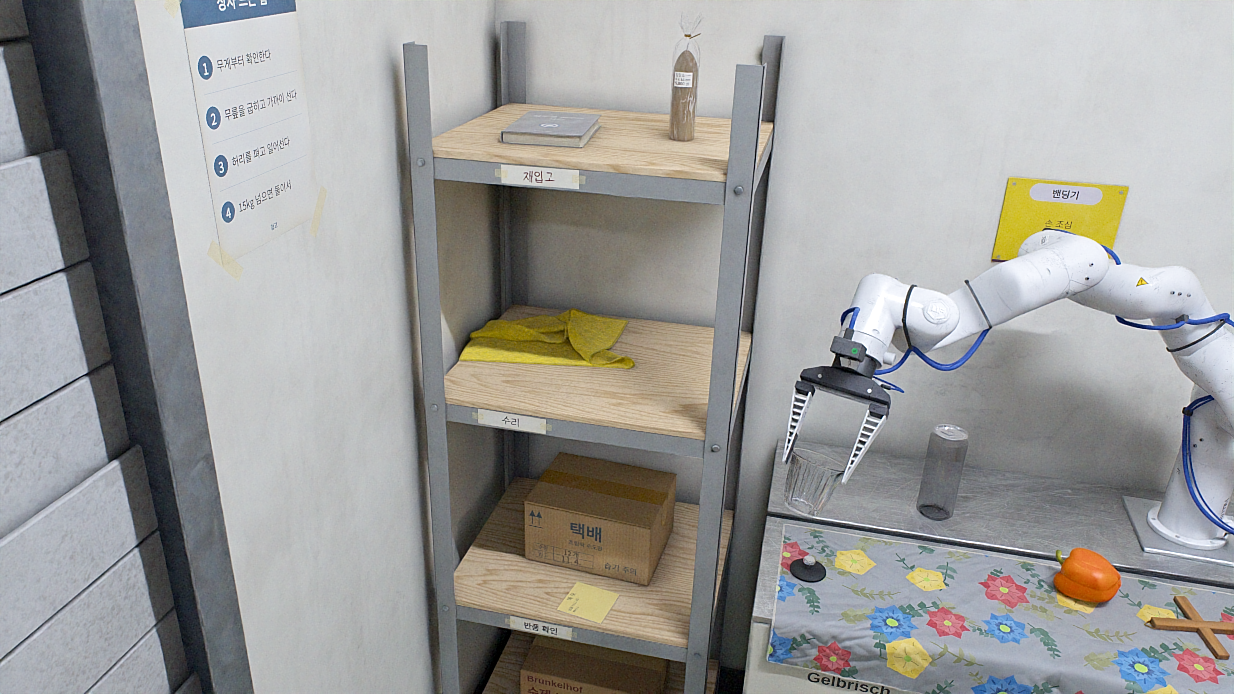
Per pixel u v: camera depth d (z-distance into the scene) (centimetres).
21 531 67.2
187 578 86.4
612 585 177.7
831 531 162.0
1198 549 159.3
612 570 178.6
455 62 158.4
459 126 154.1
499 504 201.6
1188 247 162.0
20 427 67.2
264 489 116.3
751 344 183.1
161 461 81.2
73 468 72.7
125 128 65.2
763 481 200.6
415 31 141.9
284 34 108.3
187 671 88.6
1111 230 163.5
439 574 170.3
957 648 135.7
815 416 191.5
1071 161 160.8
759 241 177.1
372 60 129.9
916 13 157.2
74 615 73.2
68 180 68.7
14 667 68.0
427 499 170.5
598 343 176.6
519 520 196.3
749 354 180.3
